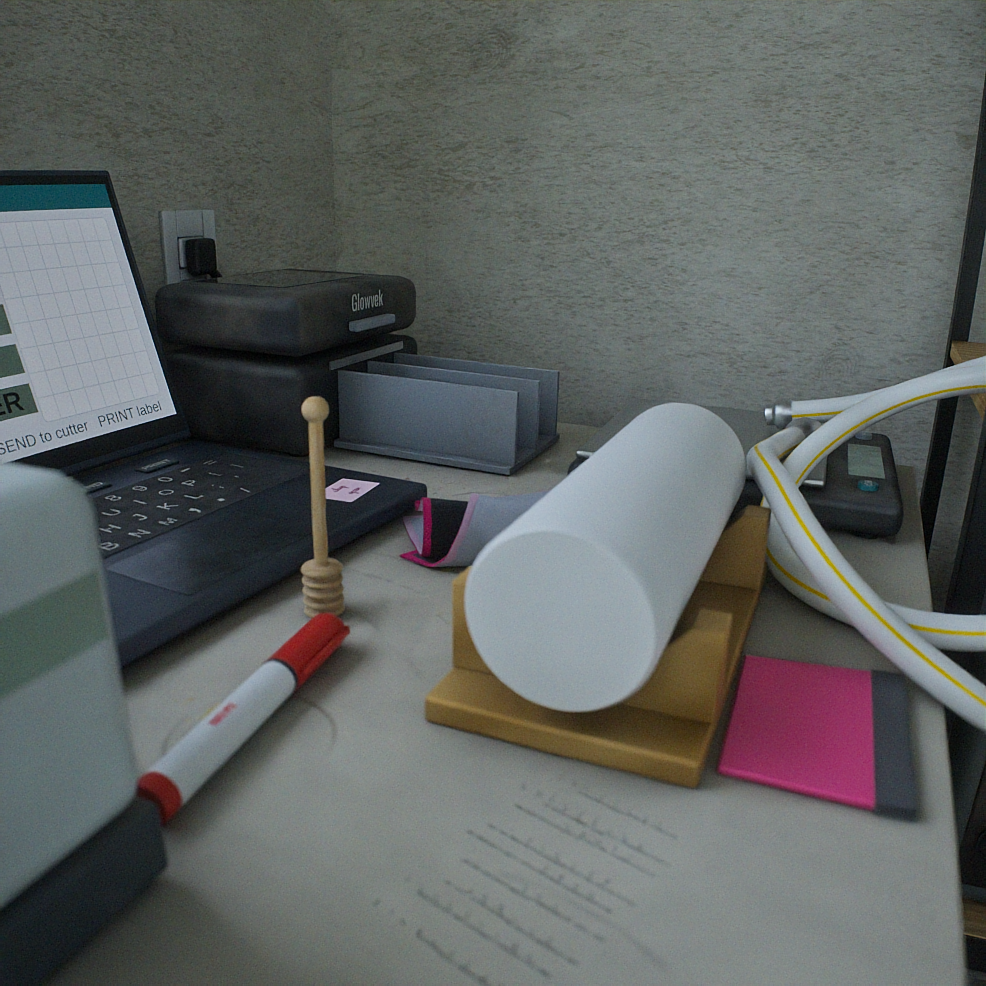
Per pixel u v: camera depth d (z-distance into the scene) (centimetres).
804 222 81.1
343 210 99.2
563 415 96.6
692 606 42.1
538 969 23.1
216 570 43.5
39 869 20.8
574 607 29.9
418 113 92.2
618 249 88.7
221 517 50.7
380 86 92.9
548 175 89.0
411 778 31.0
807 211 80.7
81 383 58.3
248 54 81.7
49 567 20.0
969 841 58.3
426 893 25.7
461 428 65.9
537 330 94.7
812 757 31.8
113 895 23.3
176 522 49.7
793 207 81.0
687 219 85.1
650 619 28.9
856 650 40.5
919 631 39.8
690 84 81.1
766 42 77.4
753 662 38.6
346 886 25.8
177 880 25.7
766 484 44.3
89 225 60.3
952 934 24.0
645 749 31.0
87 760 21.9
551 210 90.1
